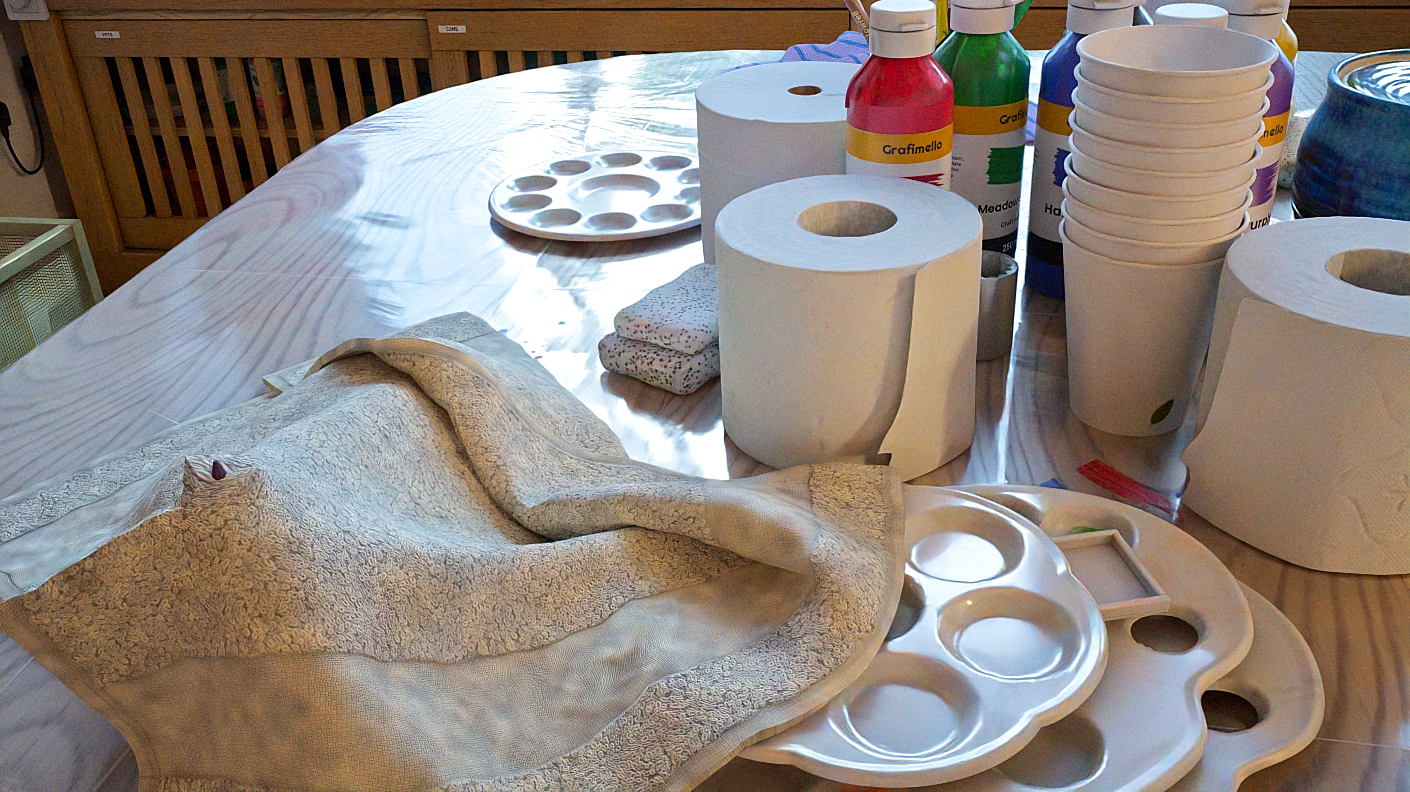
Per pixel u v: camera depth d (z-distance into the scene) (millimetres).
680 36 2146
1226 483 492
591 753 385
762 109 693
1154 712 391
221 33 2329
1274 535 482
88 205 2543
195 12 2320
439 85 2273
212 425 603
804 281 505
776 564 428
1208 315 536
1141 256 517
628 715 389
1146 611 424
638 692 393
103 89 2434
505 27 2197
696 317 621
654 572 442
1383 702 416
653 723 382
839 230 574
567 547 436
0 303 2066
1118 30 538
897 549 446
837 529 443
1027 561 445
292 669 351
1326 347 443
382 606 376
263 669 353
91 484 563
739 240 532
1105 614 422
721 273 543
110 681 372
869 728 386
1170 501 521
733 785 381
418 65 2754
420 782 354
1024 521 465
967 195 673
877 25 608
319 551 364
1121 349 543
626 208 822
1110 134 504
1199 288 523
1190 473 531
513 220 812
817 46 1159
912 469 541
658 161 910
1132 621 432
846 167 649
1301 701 406
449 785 358
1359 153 623
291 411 508
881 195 571
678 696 386
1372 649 438
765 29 2113
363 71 2785
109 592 354
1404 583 469
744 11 2105
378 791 350
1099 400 565
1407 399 438
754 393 546
